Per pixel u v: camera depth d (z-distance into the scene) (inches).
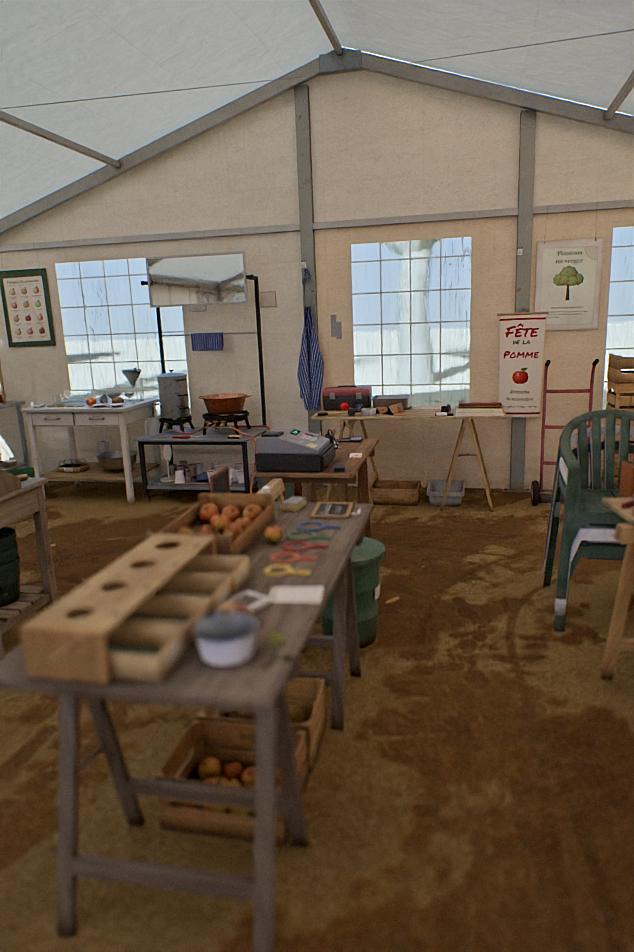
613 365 200.71
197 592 75.10
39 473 233.68
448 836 78.16
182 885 64.66
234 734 89.40
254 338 236.53
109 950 65.57
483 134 205.45
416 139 209.71
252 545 91.25
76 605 62.40
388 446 234.80
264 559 85.75
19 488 122.12
